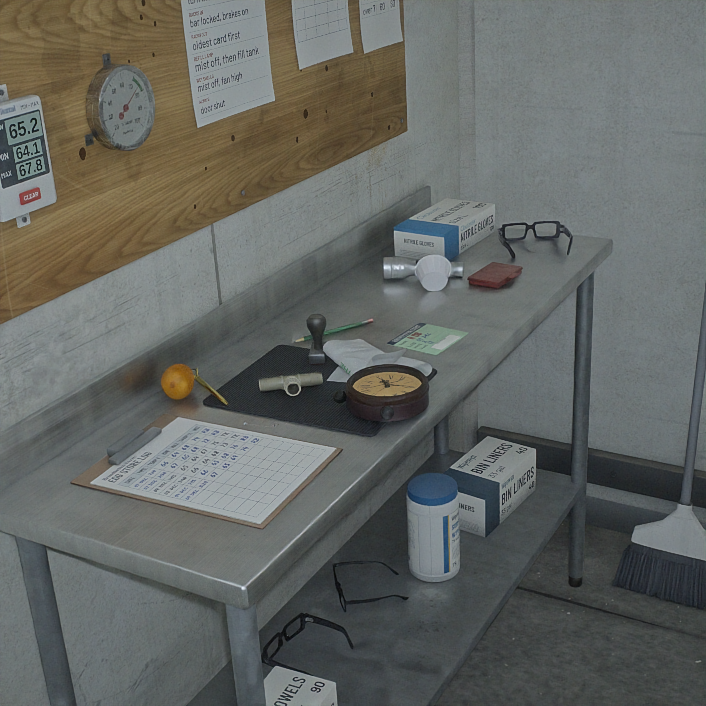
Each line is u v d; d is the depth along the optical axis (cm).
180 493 151.1
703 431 274.8
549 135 265.5
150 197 173.6
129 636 189.0
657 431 281.1
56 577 170.5
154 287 180.0
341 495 149.7
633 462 284.1
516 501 255.0
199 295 191.0
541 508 255.1
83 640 178.5
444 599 225.5
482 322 202.7
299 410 172.5
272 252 208.8
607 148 259.6
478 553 239.9
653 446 283.3
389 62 234.1
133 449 161.9
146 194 172.6
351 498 152.0
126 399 175.5
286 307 212.8
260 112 195.9
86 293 166.3
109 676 185.9
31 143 147.3
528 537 244.5
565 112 261.3
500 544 242.6
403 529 250.0
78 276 162.3
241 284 201.5
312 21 205.5
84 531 144.5
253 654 141.0
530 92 263.7
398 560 239.0
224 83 185.1
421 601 225.3
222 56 183.5
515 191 275.4
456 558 230.9
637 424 283.2
